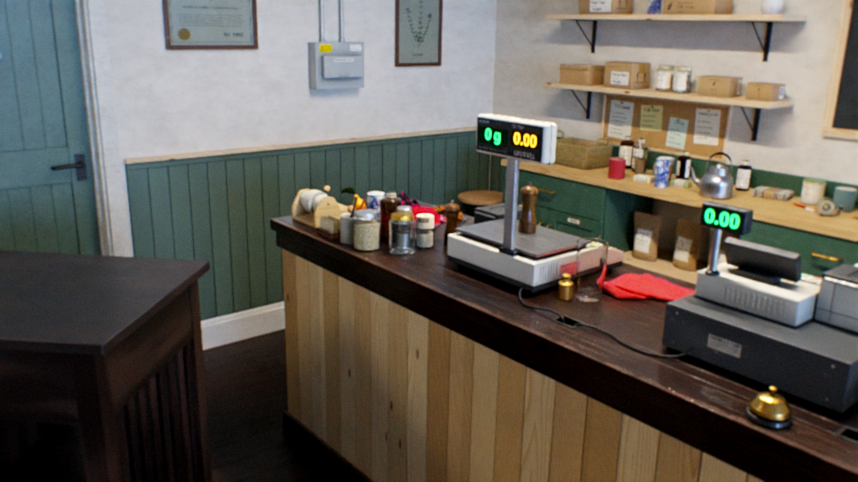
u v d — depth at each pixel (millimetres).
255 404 3290
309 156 3979
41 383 1768
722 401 1478
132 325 1830
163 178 3502
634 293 2038
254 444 2978
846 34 3062
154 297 1990
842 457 1290
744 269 1684
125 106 3329
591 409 1731
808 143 3271
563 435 1817
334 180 4113
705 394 1505
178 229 3605
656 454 1607
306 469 2818
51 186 3310
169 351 2134
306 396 2870
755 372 1547
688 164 3628
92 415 1774
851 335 1527
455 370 2110
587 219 3744
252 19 3606
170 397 2172
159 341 2067
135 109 3360
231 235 3791
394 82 4233
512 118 1981
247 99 3691
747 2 3381
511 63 4574
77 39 3234
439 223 2737
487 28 4586
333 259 2514
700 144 3663
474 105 4661
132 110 3352
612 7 3717
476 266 2186
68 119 3283
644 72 3745
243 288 3904
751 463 1417
